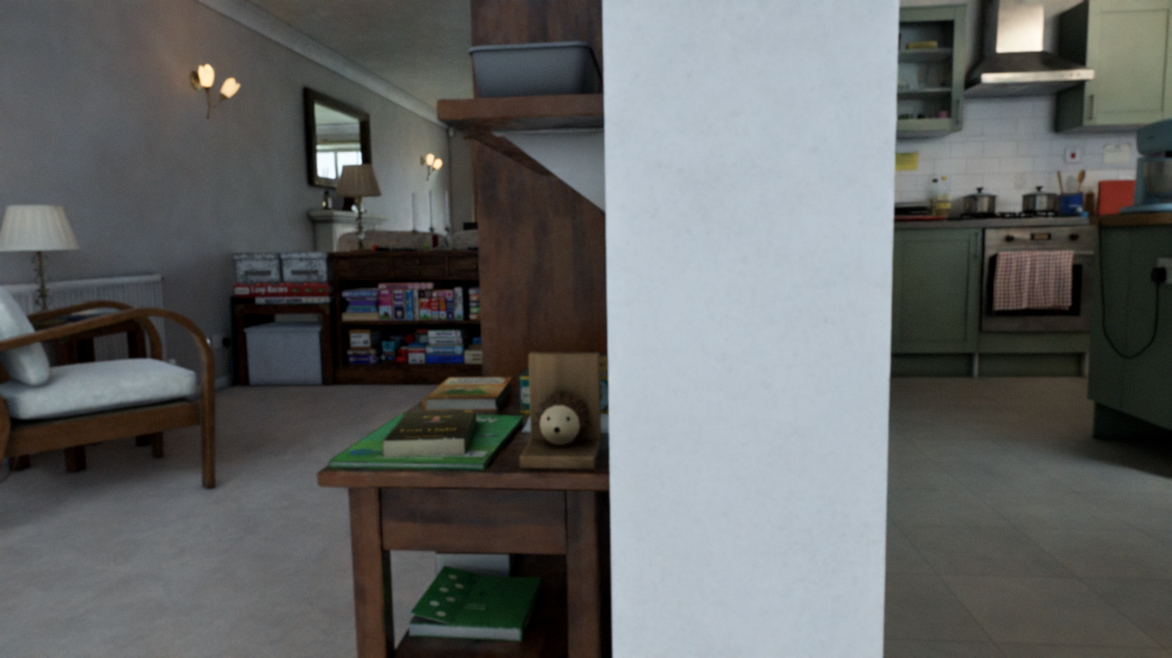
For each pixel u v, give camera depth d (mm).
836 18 476
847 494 508
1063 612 1734
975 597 1813
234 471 2941
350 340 4702
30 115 3259
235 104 4842
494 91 855
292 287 4645
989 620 1705
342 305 4705
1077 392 4070
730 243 498
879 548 510
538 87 850
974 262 4429
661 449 517
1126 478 2655
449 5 4963
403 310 4645
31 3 3270
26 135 3237
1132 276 2910
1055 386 4237
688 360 509
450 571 1296
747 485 514
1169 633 1637
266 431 3562
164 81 4146
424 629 1146
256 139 5091
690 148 494
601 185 915
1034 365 4521
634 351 512
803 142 486
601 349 1799
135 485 2792
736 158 492
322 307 4632
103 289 3619
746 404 508
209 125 4559
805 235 493
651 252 504
